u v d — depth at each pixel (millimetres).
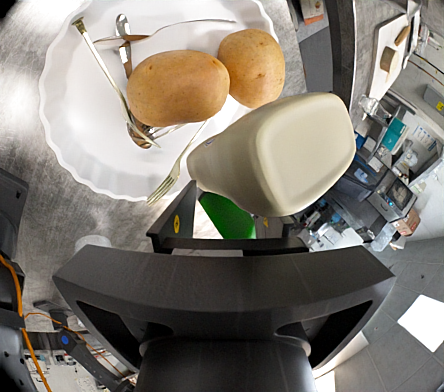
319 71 1437
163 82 102
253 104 174
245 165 51
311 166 58
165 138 206
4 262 57
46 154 115
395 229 2541
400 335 988
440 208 1380
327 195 3618
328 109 60
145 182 222
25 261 143
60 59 61
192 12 107
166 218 62
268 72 138
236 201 69
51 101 77
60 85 80
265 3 129
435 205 1488
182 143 228
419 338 627
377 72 313
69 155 119
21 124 73
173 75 102
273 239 60
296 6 564
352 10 137
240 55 125
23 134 80
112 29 80
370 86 355
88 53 83
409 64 1387
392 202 2142
